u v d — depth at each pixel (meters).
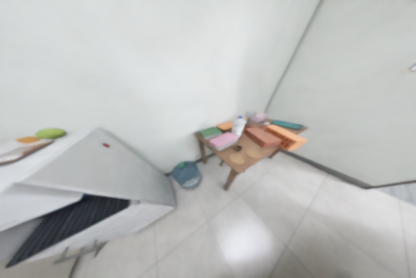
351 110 0.693
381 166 0.699
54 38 0.253
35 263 0.423
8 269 0.369
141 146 0.620
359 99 0.646
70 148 0.246
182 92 0.526
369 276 0.457
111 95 0.384
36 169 0.174
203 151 0.959
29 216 0.181
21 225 0.280
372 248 0.532
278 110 1.111
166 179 0.896
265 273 0.478
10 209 0.156
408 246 0.532
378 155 0.688
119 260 0.538
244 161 0.464
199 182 0.963
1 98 0.270
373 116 0.633
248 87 0.782
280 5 0.492
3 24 0.214
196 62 0.465
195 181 0.818
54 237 0.275
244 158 0.484
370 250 0.526
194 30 0.385
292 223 0.644
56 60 0.275
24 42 0.237
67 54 0.277
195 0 0.335
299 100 0.911
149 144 0.643
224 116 0.874
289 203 0.753
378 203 0.723
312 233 0.597
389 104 0.572
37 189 0.169
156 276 0.486
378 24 0.499
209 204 0.776
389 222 0.625
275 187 0.877
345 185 0.861
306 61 0.761
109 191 0.285
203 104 0.657
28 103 0.297
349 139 0.766
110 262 0.534
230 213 0.713
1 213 0.154
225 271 0.489
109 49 0.309
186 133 0.760
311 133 0.953
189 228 0.648
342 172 0.896
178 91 0.511
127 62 0.348
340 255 0.516
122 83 0.378
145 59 0.367
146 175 0.561
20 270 0.387
